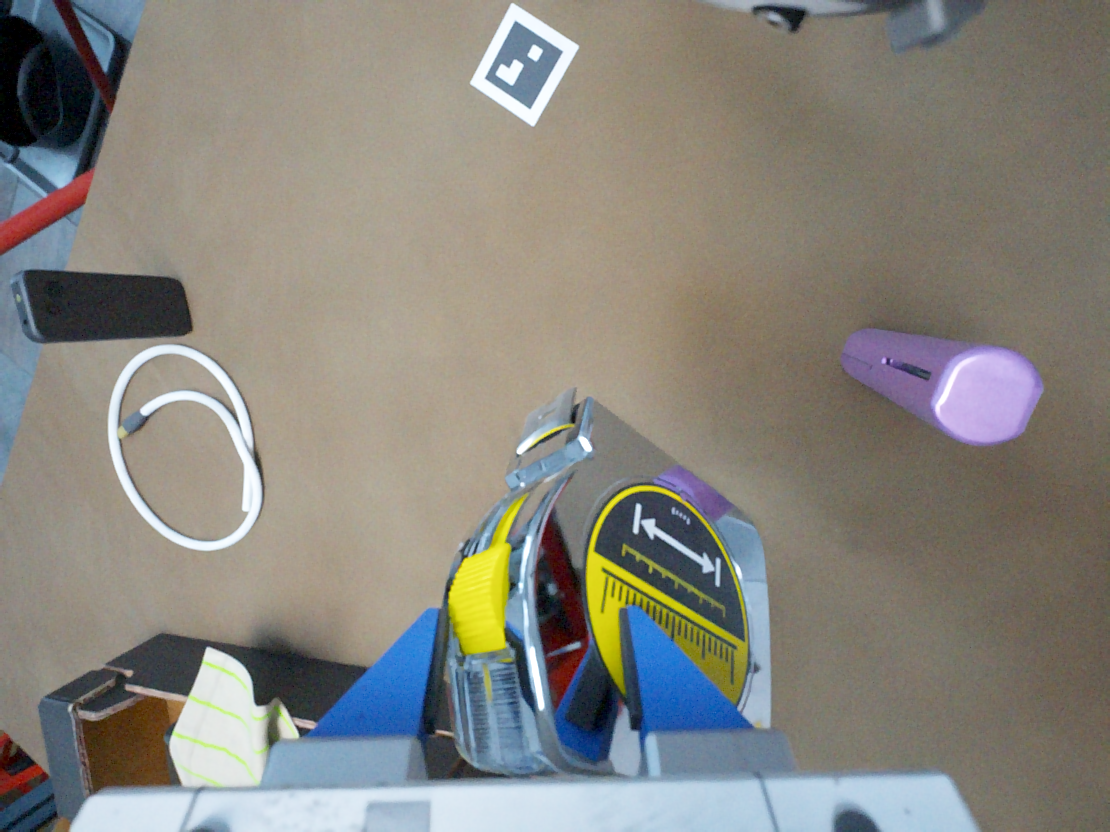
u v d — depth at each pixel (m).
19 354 1.761
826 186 0.377
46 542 0.658
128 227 0.551
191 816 0.077
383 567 0.527
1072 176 0.339
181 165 0.522
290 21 0.469
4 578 0.690
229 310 0.532
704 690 0.118
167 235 0.539
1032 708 0.390
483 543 0.153
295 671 0.545
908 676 0.410
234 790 0.080
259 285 0.518
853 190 0.373
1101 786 0.386
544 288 0.442
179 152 0.520
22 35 1.496
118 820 0.076
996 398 0.192
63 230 1.629
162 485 0.591
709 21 0.381
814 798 0.081
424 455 0.496
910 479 0.390
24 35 1.497
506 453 0.473
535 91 0.421
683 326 0.417
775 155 0.383
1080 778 0.388
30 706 0.715
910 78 0.355
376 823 0.077
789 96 0.375
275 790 0.080
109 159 0.545
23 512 0.661
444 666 0.129
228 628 0.596
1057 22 0.330
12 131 1.545
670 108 0.397
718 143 0.391
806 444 0.405
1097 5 0.324
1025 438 0.367
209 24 0.491
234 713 0.494
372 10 0.447
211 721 0.499
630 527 0.153
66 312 0.445
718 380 0.416
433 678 0.121
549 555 0.132
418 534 0.511
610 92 0.406
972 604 0.391
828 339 0.391
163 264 0.546
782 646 0.433
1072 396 0.356
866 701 0.421
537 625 0.122
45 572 0.666
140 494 0.602
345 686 0.520
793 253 0.389
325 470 0.529
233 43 0.487
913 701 0.412
